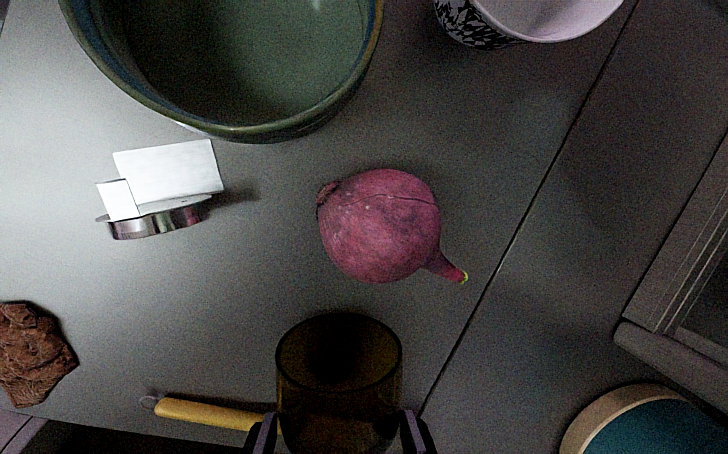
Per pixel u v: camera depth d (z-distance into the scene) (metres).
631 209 0.266
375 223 0.160
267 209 0.218
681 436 0.255
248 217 0.217
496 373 0.285
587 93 0.236
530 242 0.258
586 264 0.272
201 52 0.179
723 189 0.252
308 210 0.223
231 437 0.257
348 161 0.219
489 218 0.247
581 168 0.249
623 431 0.278
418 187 0.175
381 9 0.130
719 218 0.249
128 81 0.125
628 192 0.262
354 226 0.163
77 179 0.195
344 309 0.245
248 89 0.187
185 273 0.220
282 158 0.212
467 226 0.245
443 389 0.279
